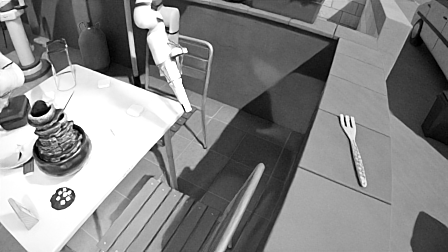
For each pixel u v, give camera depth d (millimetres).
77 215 651
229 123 2115
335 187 612
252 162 1826
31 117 584
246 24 1731
